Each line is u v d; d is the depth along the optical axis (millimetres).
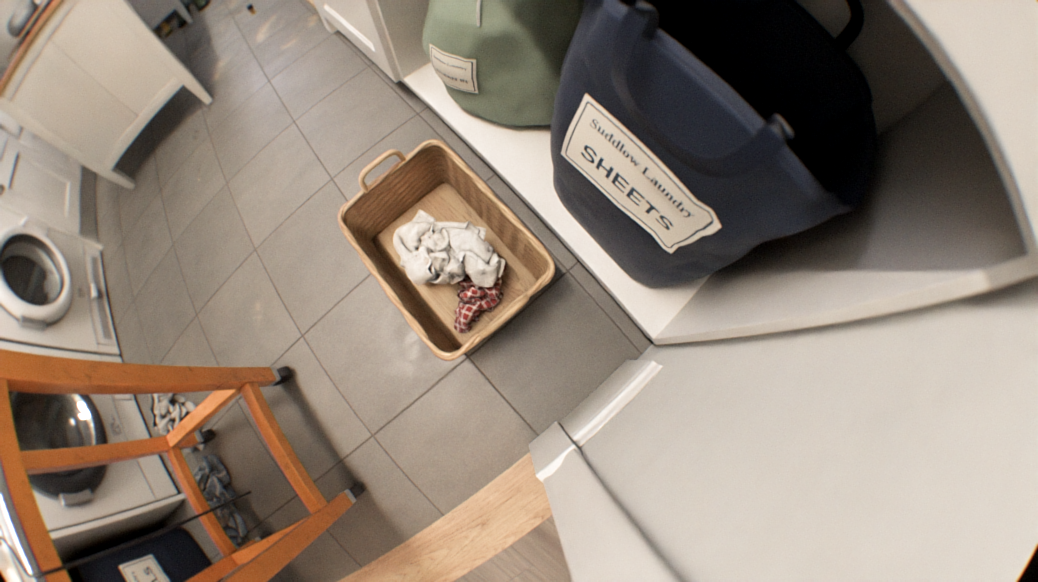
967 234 112
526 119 800
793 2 324
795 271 396
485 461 792
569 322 872
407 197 874
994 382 60
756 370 370
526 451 800
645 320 757
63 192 677
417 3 697
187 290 868
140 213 932
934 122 209
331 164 965
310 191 945
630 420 565
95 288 759
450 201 928
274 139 990
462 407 822
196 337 835
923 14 52
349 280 887
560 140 557
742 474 245
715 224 403
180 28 1233
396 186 808
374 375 834
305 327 856
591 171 552
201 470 702
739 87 538
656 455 400
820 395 233
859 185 287
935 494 65
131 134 790
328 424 800
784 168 263
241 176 960
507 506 761
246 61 1095
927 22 53
